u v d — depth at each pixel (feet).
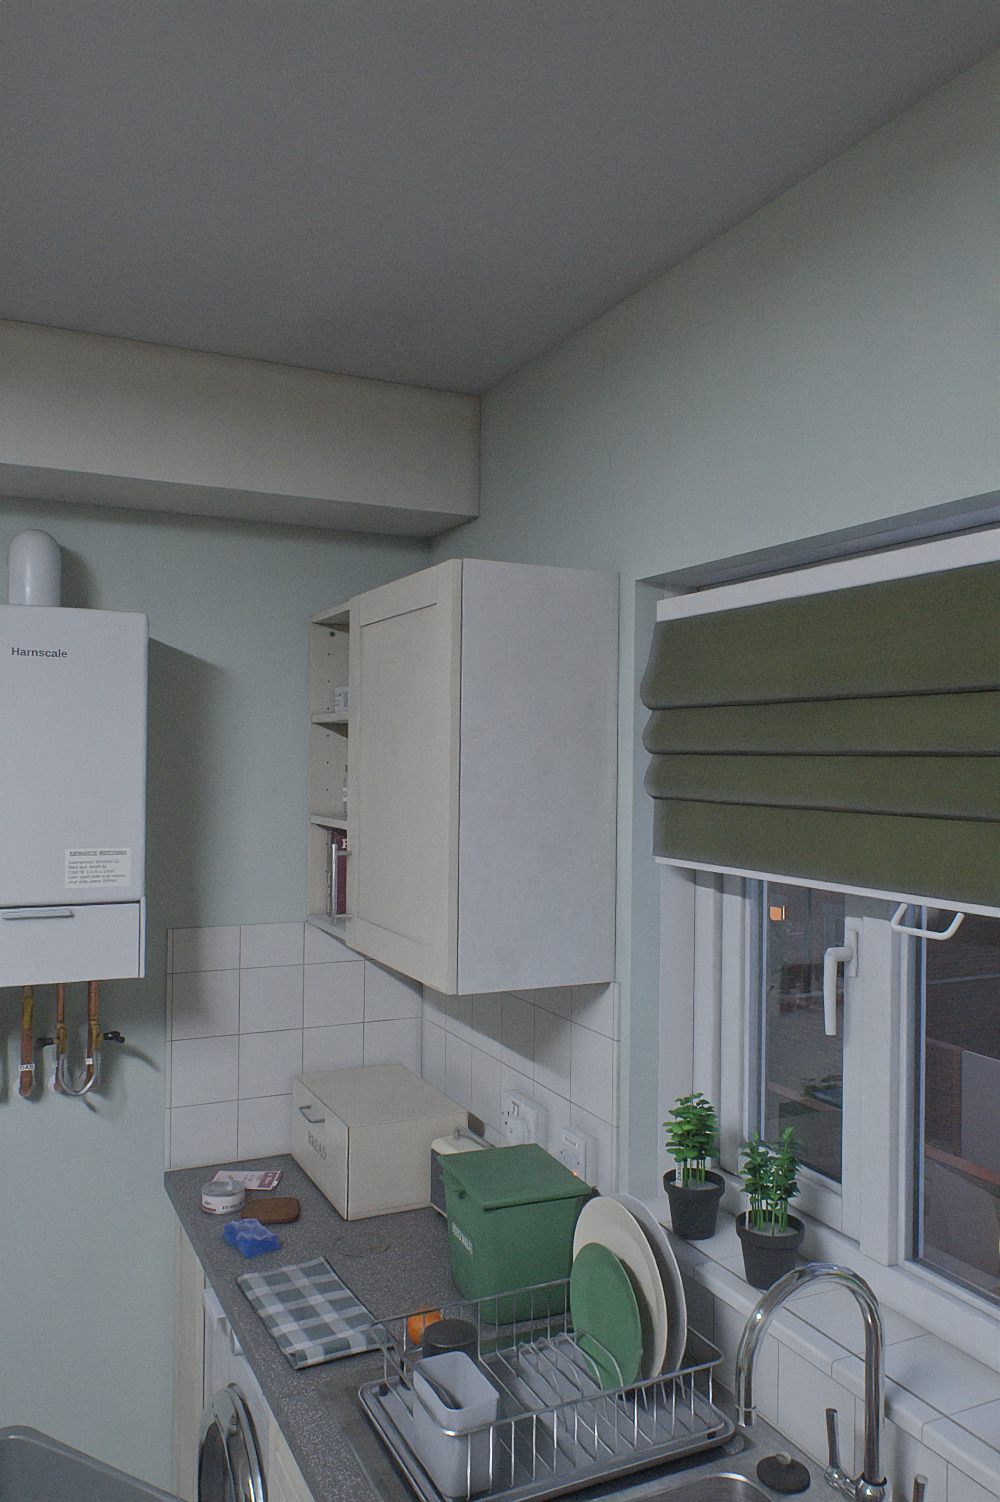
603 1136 6.626
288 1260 6.884
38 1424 7.976
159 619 8.325
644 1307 5.343
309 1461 4.934
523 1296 6.149
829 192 5.036
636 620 6.446
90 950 7.191
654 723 6.293
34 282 6.428
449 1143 7.503
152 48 4.279
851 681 4.856
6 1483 5.253
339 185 5.292
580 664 6.469
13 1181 7.903
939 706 4.493
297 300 6.639
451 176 5.198
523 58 4.314
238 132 4.851
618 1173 6.515
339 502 7.946
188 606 8.416
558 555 7.264
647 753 6.480
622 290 6.443
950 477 4.402
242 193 5.379
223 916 8.531
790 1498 4.708
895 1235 5.246
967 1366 4.717
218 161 5.090
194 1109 8.414
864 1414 4.422
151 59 4.347
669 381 6.153
